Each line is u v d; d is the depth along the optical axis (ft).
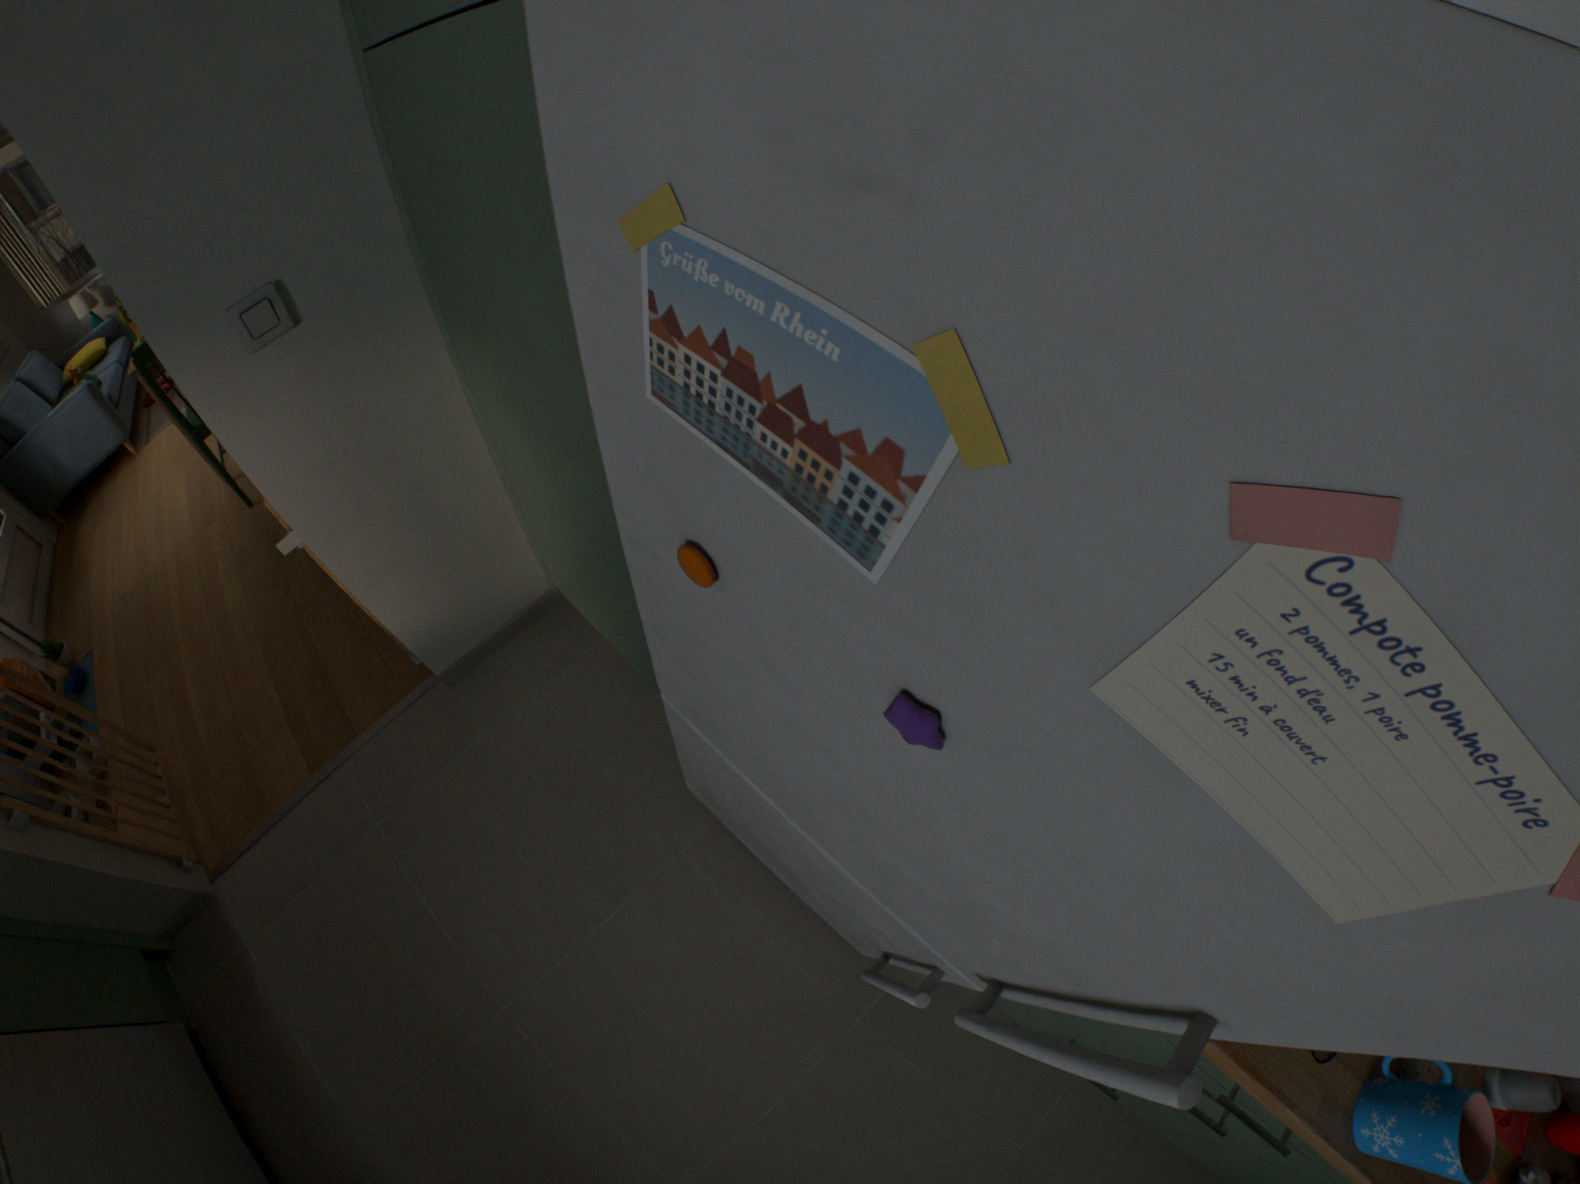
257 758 4.149
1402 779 0.248
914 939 1.967
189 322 1.452
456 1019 3.268
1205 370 0.264
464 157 1.230
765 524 0.832
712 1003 3.499
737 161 0.416
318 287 1.867
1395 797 0.259
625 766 4.409
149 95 0.711
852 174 0.355
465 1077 3.034
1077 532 0.432
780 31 0.285
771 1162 2.857
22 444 4.267
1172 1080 0.599
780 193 0.415
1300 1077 0.874
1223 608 0.349
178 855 3.177
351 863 3.793
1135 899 0.673
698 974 3.608
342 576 3.077
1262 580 0.308
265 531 5.569
